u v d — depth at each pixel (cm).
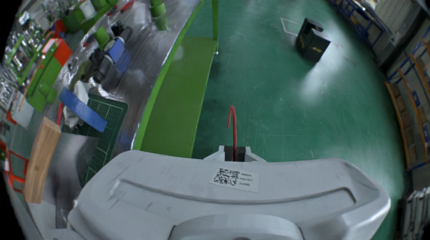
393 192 71.8
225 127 112.9
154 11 40.4
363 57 189.3
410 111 97.8
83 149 17.5
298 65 147.8
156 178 7.0
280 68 143.1
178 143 86.3
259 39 163.6
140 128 28.3
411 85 90.5
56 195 10.0
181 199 6.1
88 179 18.4
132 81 29.1
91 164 19.9
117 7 54.4
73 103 13.3
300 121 117.0
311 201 5.5
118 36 31.3
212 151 104.6
